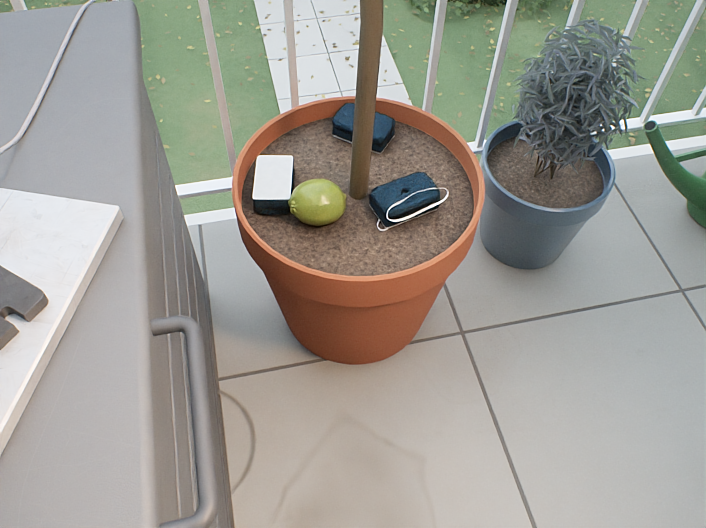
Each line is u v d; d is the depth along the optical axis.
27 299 0.416
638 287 1.111
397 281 0.755
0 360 0.400
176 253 0.748
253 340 1.034
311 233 0.821
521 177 1.040
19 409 0.389
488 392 0.988
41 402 0.399
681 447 0.943
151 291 0.471
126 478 0.372
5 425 0.377
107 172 0.517
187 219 1.184
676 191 1.249
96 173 0.516
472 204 0.856
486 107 1.089
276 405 0.969
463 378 1.002
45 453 0.380
